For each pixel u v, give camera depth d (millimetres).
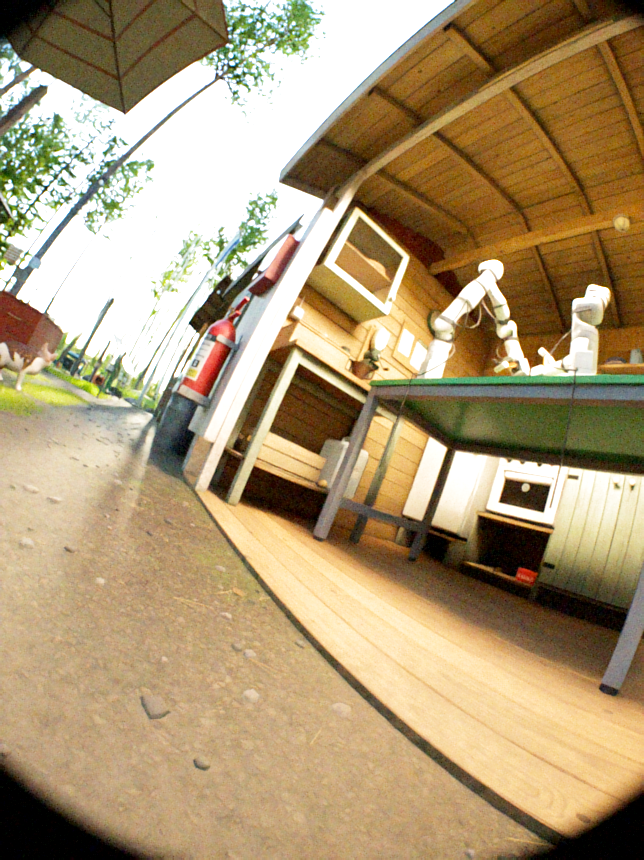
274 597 598
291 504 1976
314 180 2175
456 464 2256
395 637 569
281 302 1531
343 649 454
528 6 638
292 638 438
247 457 1387
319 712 274
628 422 833
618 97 900
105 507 600
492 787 179
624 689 421
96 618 266
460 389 1151
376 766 204
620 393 690
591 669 542
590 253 1989
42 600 235
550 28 703
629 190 1460
